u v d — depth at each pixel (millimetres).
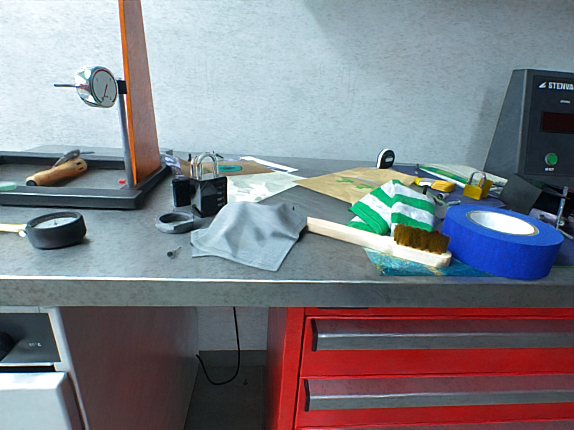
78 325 399
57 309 358
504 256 387
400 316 436
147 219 482
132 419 587
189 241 426
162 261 375
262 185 681
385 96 949
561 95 812
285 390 469
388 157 913
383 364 465
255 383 1225
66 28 819
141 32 557
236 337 1247
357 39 884
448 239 401
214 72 886
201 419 1081
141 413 633
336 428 511
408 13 871
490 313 445
